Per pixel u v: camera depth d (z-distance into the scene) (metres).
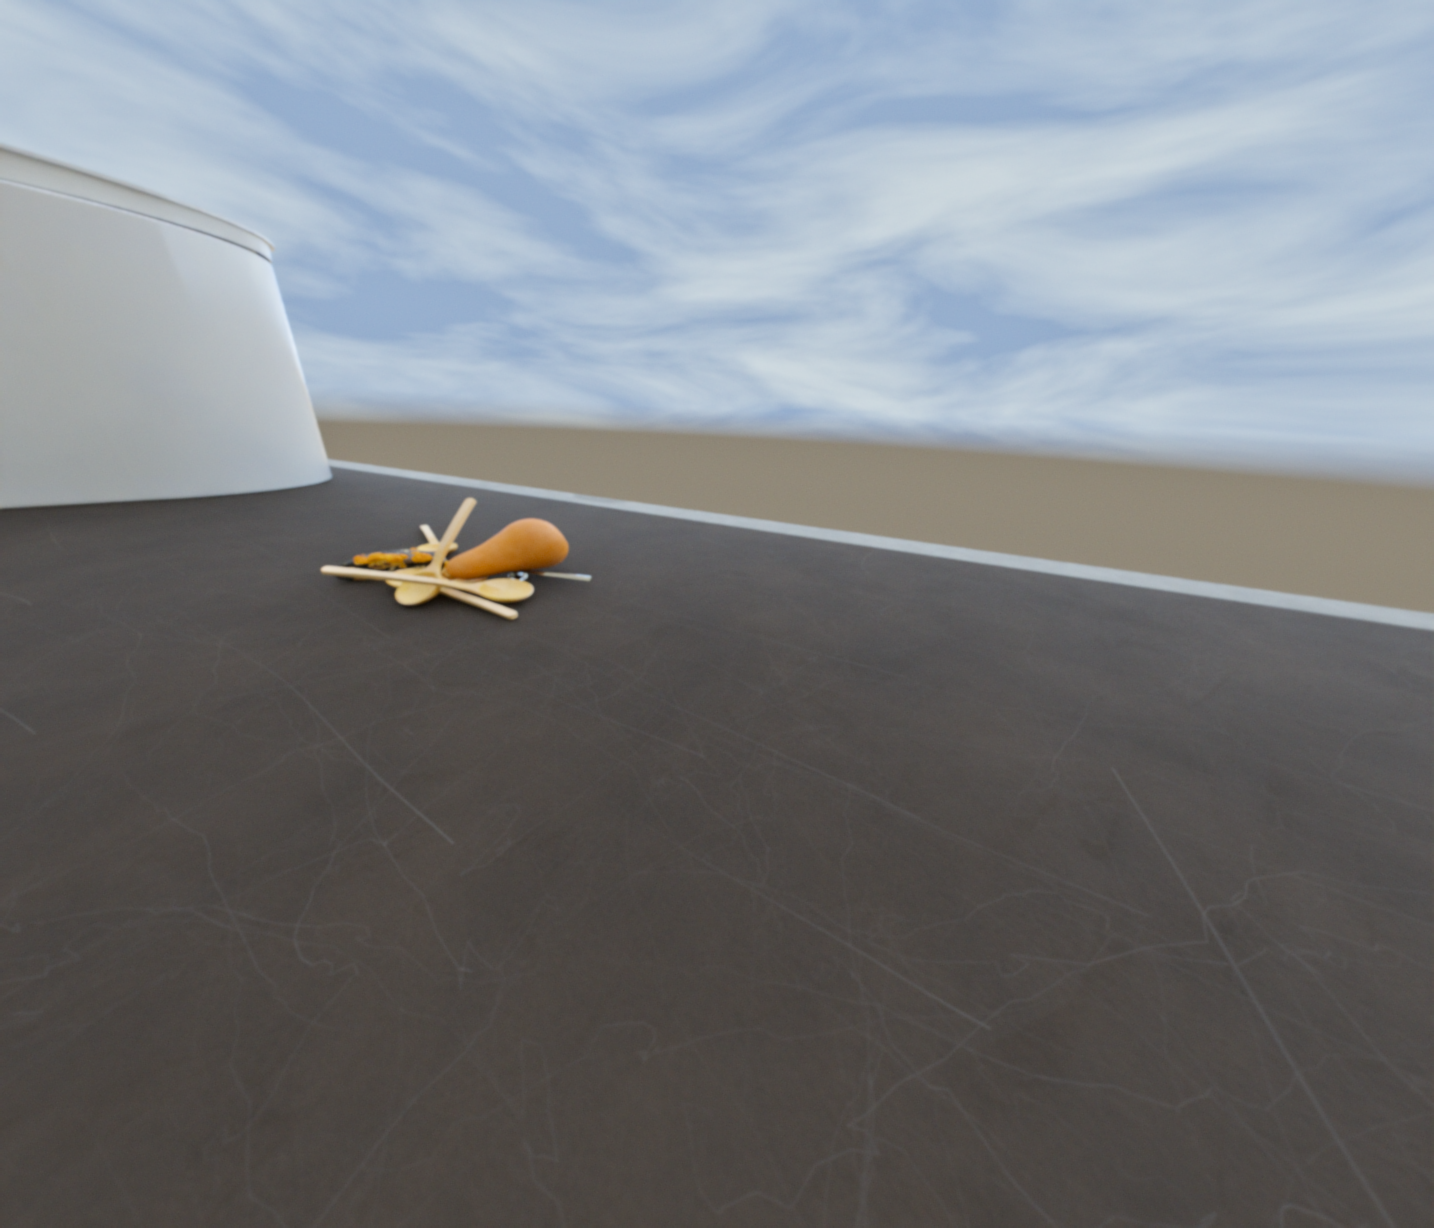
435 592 0.343
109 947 0.127
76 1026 0.111
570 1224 0.087
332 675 0.255
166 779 0.182
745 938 0.137
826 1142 0.099
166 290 0.542
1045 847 0.172
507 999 0.120
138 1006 0.115
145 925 0.132
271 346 0.667
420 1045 0.110
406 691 0.245
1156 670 0.308
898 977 0.129
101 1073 0.103
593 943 0.133
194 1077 0.103
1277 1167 0.099
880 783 0.199
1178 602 0.440
